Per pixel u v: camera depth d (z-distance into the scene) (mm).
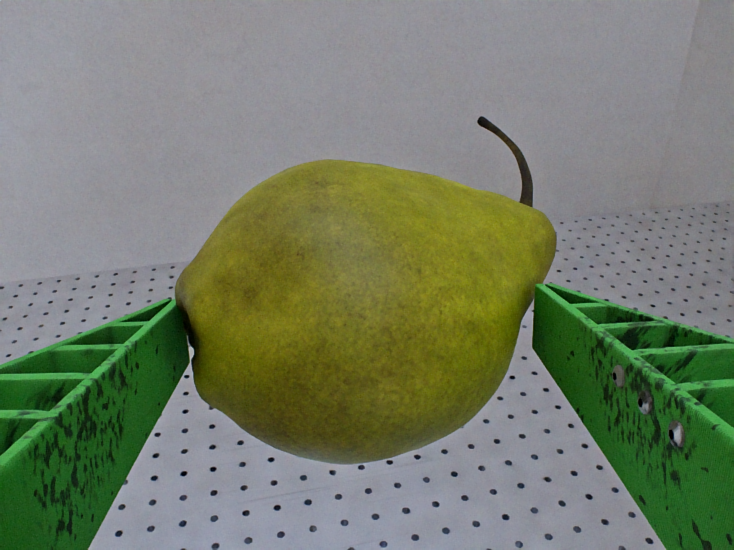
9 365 90
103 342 108
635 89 1140
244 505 462
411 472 491
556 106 1122
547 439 520
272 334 104
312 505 463
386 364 102
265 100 995
